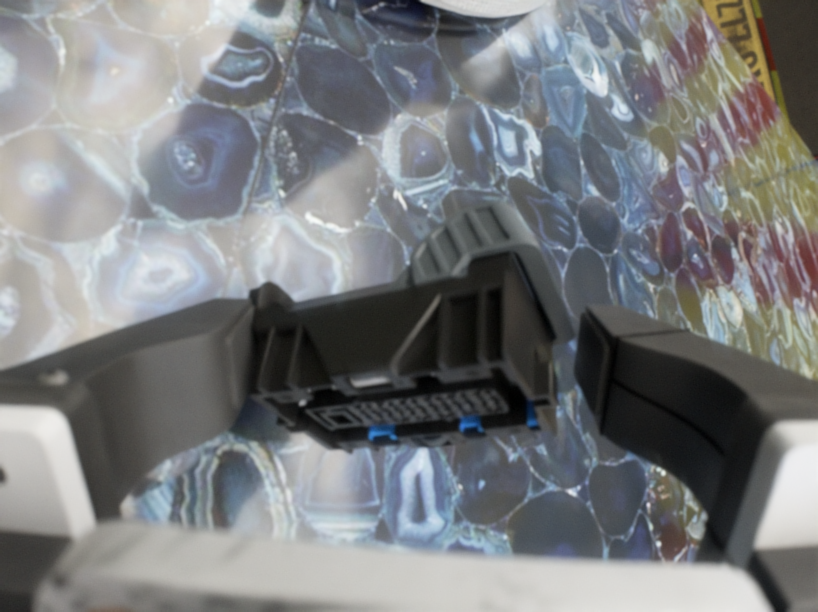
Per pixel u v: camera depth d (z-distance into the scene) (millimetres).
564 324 126
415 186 222
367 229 202
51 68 145
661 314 324
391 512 181
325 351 110
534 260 109
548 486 229
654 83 406
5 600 50
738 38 1262
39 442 53
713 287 382
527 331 111
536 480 226
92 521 61
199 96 172
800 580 53
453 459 202
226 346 110
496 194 253
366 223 202
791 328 477
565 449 242
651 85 401
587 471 248
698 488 98
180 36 172
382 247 204
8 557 53
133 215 151
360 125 212
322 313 116
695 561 70
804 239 578
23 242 132
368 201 205
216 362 108
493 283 103
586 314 125
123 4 162
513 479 218
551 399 107
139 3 165
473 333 102
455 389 110
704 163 430
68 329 134
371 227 203
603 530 245
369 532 174
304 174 190
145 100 160
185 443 107
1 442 53
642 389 105
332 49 212
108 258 144
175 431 105
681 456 102
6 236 130
